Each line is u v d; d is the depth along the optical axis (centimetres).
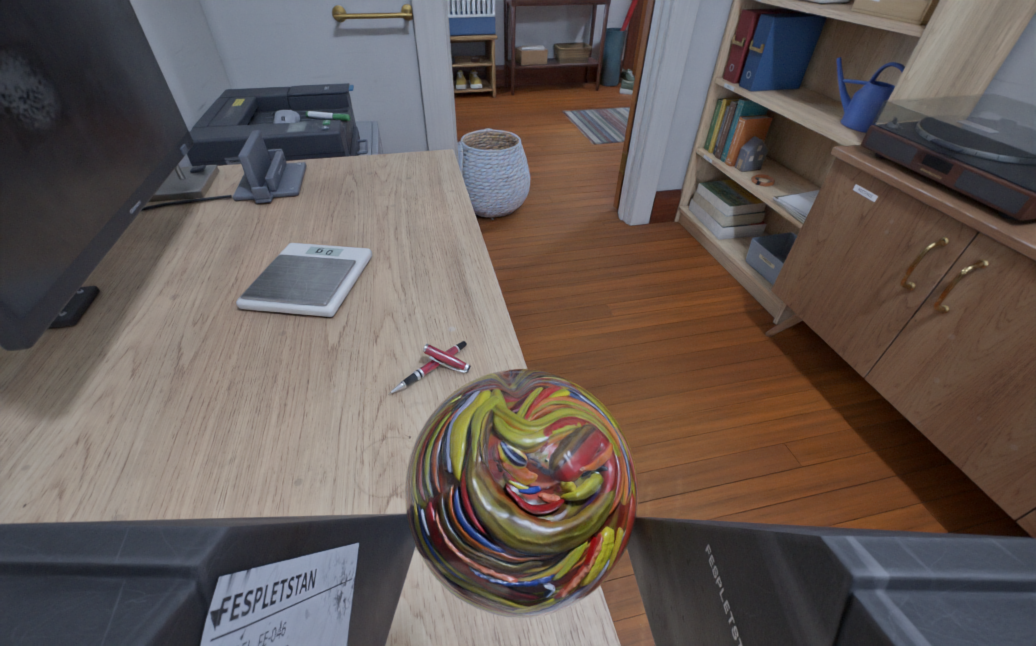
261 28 150.9
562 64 401.8
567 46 413.7
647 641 99.2
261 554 5.4
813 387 154.2
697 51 186.6
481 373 55.7
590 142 321.9
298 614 6.3
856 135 141.9
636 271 204.0
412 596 37.3
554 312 182.0
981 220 96.8
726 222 203.6
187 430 49.0
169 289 67.4
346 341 59.6
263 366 56.1
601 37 391.5
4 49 40.9
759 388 153.6
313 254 71.5
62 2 49.1
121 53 58.4
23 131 41.7
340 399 52.4
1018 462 97.3
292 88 139.2
